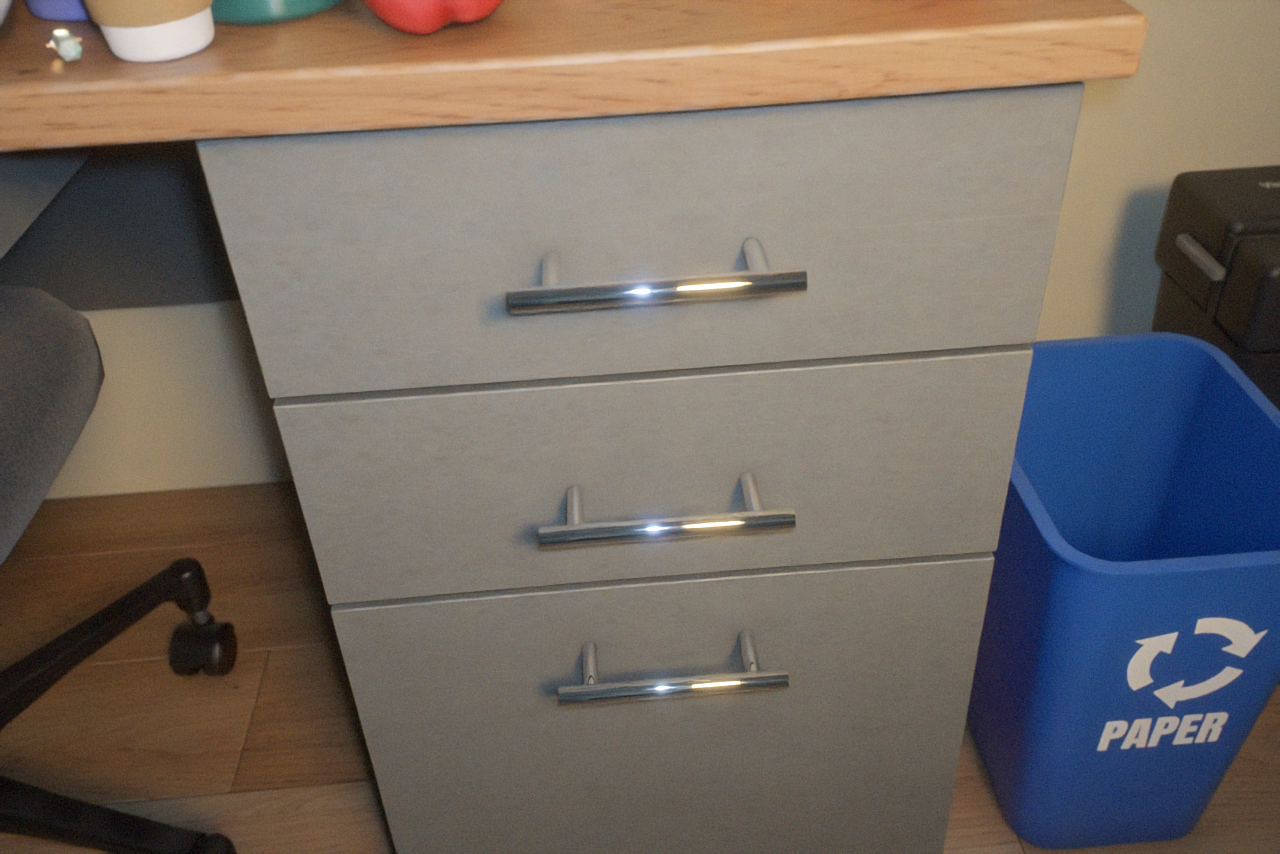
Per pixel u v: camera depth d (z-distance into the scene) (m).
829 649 0.725
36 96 0.469
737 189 0.536
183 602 1.138
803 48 0.481
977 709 1.045
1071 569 0.775
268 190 0.521
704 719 0.756
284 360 0.573
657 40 0.487
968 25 0.484
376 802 1.048
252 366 1.352
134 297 1.218
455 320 0.566
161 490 1.447
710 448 0.625
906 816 0.833
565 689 0.674
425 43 0.496
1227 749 0.898
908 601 0.705
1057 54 0.490
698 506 0.649
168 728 1.130
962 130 0.528
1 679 0.995
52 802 0.892
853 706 0.759
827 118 0.520
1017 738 0.932
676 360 0.590
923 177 0.540
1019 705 0.914
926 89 0.495
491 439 0.610
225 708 1.148
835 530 0.667
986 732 1.025
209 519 1.396
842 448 0.632
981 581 0.699
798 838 0.839
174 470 1.431
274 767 1.085
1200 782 0.924
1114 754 0.890
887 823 0.836
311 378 0.580
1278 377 1.078
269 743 1.109
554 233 0.543
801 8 0.516
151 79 0.470
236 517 1.397
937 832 0.847
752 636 0.707
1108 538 1.090
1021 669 0.896
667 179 0.531
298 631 1.232
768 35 0.486
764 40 0.481
